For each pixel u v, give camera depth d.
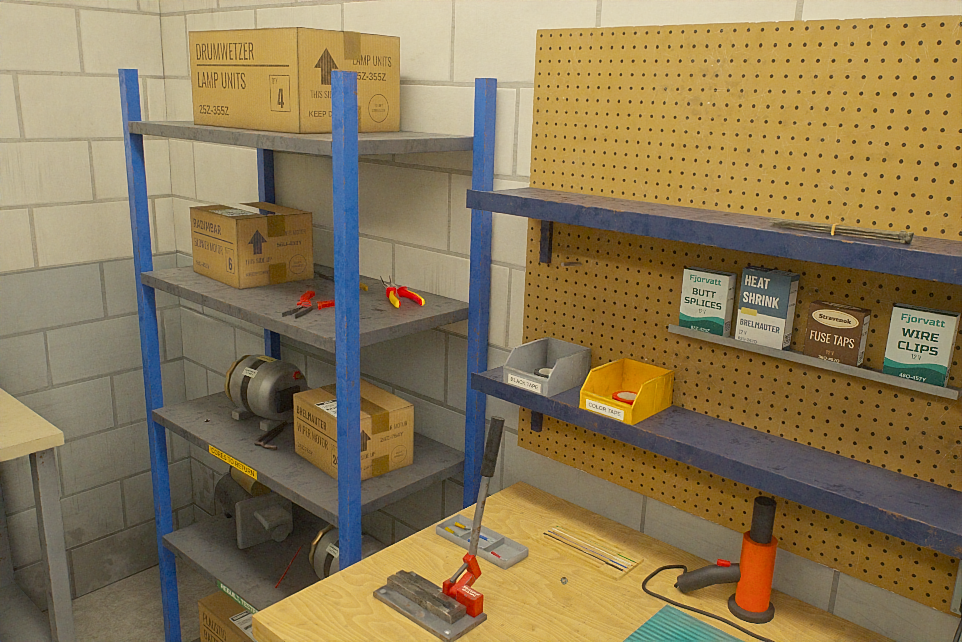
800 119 1.393
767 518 1.463
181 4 2.683
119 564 3.081
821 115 1.369
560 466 1.926
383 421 1.949
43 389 2.746
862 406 1.408
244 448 2.103
